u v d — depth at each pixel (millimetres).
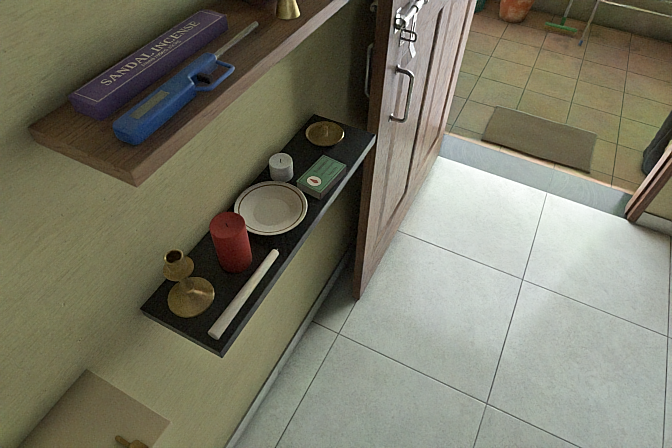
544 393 1631
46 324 589
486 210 2210
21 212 498
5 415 578
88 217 590
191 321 748
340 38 1098
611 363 1706
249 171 935
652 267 2000
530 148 2506
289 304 1502
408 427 1552
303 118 1076
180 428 1083
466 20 1770
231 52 567
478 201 2248
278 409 1586
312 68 1022
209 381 1139
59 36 464
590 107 2782
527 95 2853
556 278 1957
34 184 501
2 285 509
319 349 1734
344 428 1547
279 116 965
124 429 636
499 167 2411
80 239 591
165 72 532
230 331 738
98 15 495
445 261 2009
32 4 426
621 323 1817
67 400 660
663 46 3313
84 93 473
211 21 579
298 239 863
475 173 2378
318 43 1003
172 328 749
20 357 569
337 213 1619
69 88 497
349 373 1674
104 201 605
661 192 2003
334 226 1645
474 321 1818
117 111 486
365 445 1512
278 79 904
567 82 2960
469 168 2403
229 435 1435
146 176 446
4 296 516
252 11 642
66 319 619
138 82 501
